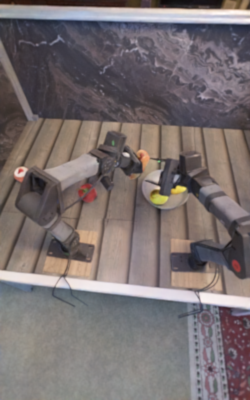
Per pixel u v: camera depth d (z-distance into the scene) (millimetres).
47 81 1136
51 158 1159
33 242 899
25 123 1307
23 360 1272
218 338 1311
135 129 1278
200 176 676
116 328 1353
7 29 952
